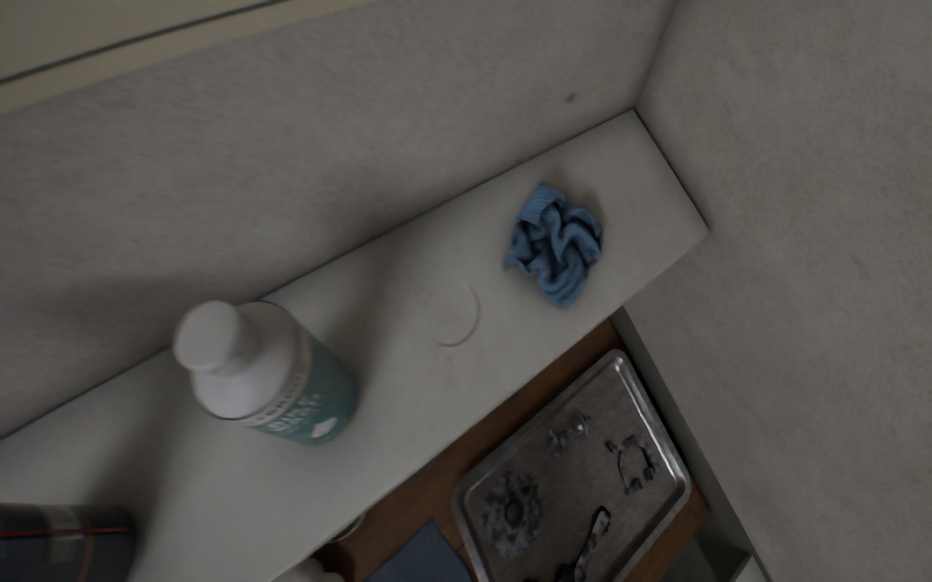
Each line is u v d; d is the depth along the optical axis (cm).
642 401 93.6
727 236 58.1
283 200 33.2
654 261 54.4
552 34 41.2
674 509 85.2
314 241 39.0
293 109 28.4
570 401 91.1
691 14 50.4
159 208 26.3
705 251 63.2
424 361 41.3
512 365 43.7
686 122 57.5
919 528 46.1
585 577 77.3
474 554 72.1
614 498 85.6
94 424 30.9
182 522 30.4
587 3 41.3
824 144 41.5
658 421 92.0
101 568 25.2
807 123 42.3
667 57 56.4
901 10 32.0
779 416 61.1
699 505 90.2
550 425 87.9
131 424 31.8
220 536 30.9
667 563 83.6
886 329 42.1
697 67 52.4
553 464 84.9
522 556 76.6
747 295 58.5
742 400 67.7
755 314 58.4
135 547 28.3
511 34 37.6
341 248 42.5
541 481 82.9
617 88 57.7
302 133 30.2
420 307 43.3
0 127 17.5
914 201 35.9
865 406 47.4
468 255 47.3
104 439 30.7
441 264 45.9
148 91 21.4
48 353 27.0
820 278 47.2
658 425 91.6
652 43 55.3
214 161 26.9
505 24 36.2
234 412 23.1
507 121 46.4
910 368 41.2
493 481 80.4
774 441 64.1
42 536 21.5
